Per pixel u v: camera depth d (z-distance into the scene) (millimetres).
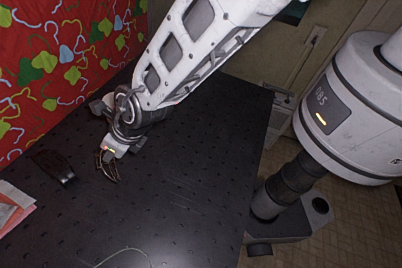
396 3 1022
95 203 582
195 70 256
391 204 1627
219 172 712
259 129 873
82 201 579
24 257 488
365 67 420
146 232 559
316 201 1241
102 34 761
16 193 558
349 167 524
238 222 618
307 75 1437
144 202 607
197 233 591
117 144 400
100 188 610
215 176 700
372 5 1055
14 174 592
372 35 533
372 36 529
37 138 666
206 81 1012
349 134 482
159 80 272
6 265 468
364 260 1325
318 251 1310
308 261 1263
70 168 569
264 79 1560
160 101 277
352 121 466
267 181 993
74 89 735
